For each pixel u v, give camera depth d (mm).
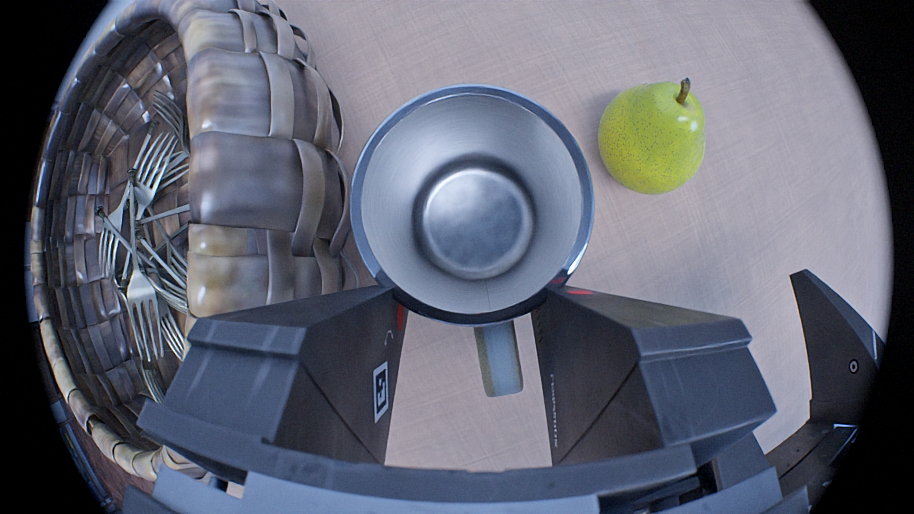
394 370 109
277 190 118
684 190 202
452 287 158
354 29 211
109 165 229
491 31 205
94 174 211
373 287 110
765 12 180
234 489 242
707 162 200
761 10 181
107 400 184
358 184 108
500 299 123
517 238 203
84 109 155
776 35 182
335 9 210
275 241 123
